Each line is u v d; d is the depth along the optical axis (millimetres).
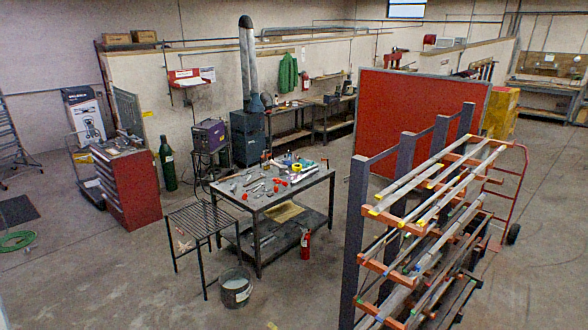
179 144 5255
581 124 8060
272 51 6045
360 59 8137
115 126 7351
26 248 3895
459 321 3000
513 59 8839
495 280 3486
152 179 4223
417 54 10495
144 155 4057
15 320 3037
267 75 6148
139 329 2940
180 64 4893
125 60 4350
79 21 6398
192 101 5202
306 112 7249
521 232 4242
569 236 4176
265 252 3541
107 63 4257
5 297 3278
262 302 3205
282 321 3011
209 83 4957
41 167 5691
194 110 5272
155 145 4974
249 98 5569
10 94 5967
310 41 6706
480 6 8988
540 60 8451
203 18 8143
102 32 6714
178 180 5430
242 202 3215
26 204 4816
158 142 4995
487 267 3660
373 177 5623
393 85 4564
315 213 4227
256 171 3839
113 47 6452
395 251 2544
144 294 3298
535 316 3085
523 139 7307
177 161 5318
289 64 6297
